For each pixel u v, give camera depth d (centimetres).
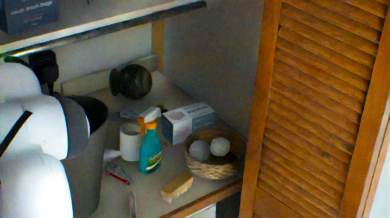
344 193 157.3
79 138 105.4
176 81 243.0
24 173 95.6
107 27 189.4
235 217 241.1
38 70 215.0
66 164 163.6
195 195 192.1
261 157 175.8
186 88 239.0
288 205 174.7
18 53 173.8
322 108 153.5
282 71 157.4
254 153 176.4
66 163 163.4
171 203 188.4
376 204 179.6
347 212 159.0
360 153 148.7
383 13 130.8
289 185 171.6
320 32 145.8
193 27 222.5
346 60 142.9
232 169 198.0
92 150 167.8
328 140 154.9
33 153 99.5
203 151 201.9
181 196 191.3
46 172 96.6
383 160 151.4
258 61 161.7
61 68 226.9
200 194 192.7
